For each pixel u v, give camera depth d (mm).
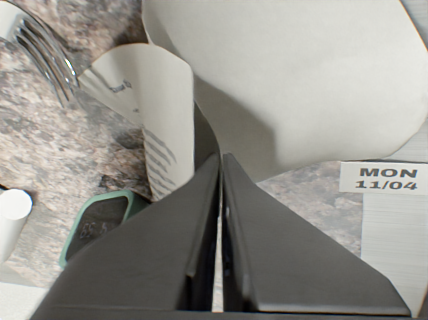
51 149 297
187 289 67
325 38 175
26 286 666
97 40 207
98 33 203
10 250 433
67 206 368
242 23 172
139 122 247
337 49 177
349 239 313
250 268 68
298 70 184
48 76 217
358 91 188
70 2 192
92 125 264
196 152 157
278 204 93
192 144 113
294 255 72
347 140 210
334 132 204
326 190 268
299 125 196
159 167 157
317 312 58
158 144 153
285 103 190
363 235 307
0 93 257
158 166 158
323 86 188
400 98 186
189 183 105
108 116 254
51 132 280
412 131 198
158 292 61
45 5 196
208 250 94
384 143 209
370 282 64
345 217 290
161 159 152
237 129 188
